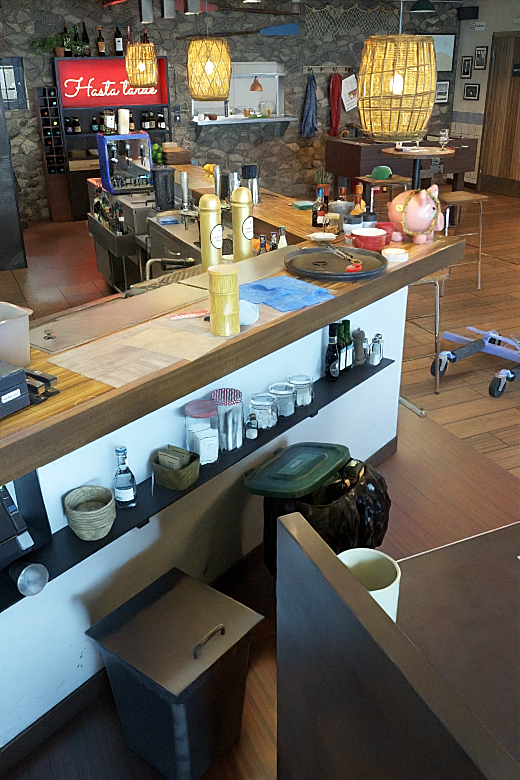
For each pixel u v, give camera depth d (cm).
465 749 67.3
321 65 940.6
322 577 90.9
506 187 978.4
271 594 253.1
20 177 842.6
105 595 205.7
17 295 586.3
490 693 93.3
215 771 189.6
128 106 833.1
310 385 246.2
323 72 943.4
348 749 93.3
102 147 506.0
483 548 121.3
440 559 118.8
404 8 957.1
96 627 180.3
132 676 172.5
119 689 183.0
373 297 263.0
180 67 868.7
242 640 178.0
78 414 164.0
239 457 217.3
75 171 839.1
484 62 969.6
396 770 81.4
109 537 181.3
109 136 497.9
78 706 206.7
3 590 163.3
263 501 235.6
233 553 254.4
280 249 302.9
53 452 161.0
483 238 751.8
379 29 954.1
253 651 228.6
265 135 946.5
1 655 180.0
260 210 384.2
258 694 212.9
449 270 608.5
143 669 167.5
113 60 830.1
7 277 636.7
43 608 187.4
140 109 867.4
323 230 310.1
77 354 196.3
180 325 216.9
